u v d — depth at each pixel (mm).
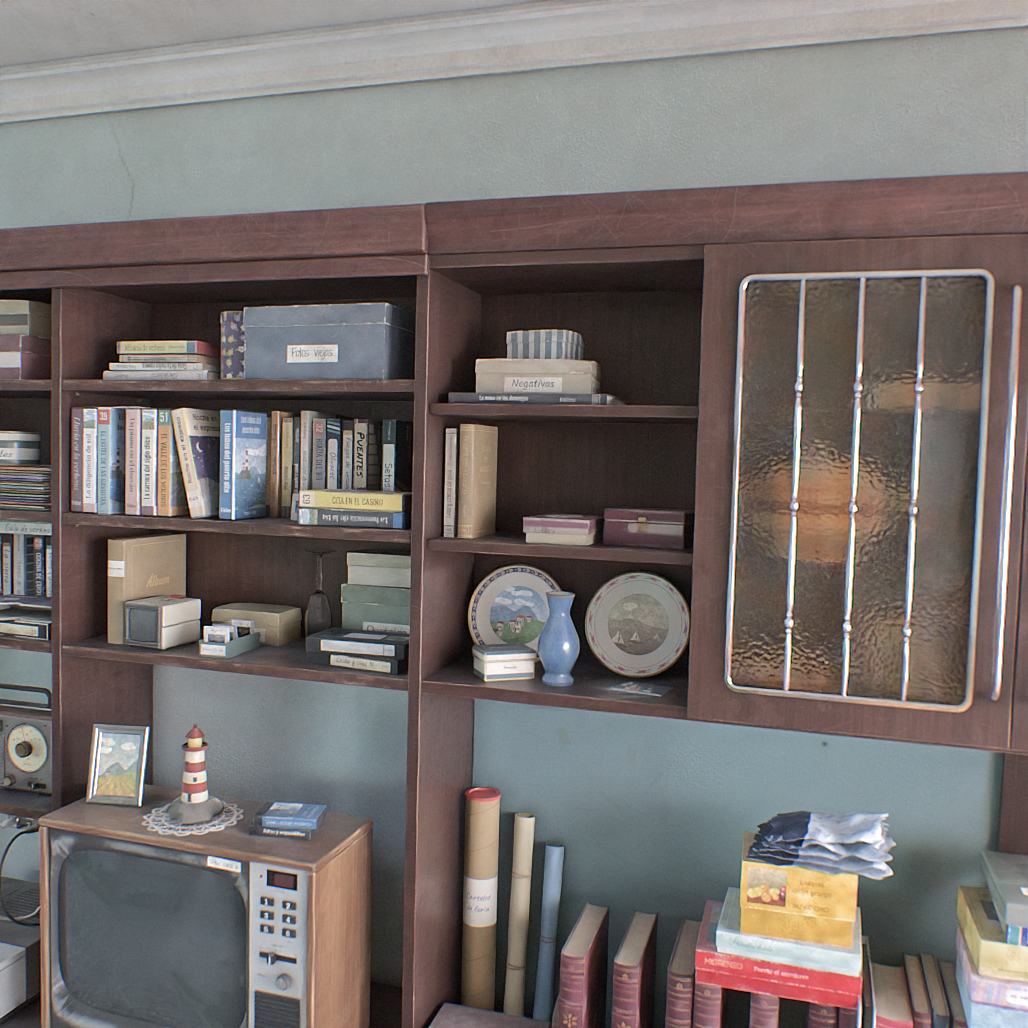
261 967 1565
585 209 1473
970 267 1325
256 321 1707
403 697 1931
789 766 1715
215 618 1909
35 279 1793
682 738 1768
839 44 1638
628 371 1749
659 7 1662
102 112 2070
